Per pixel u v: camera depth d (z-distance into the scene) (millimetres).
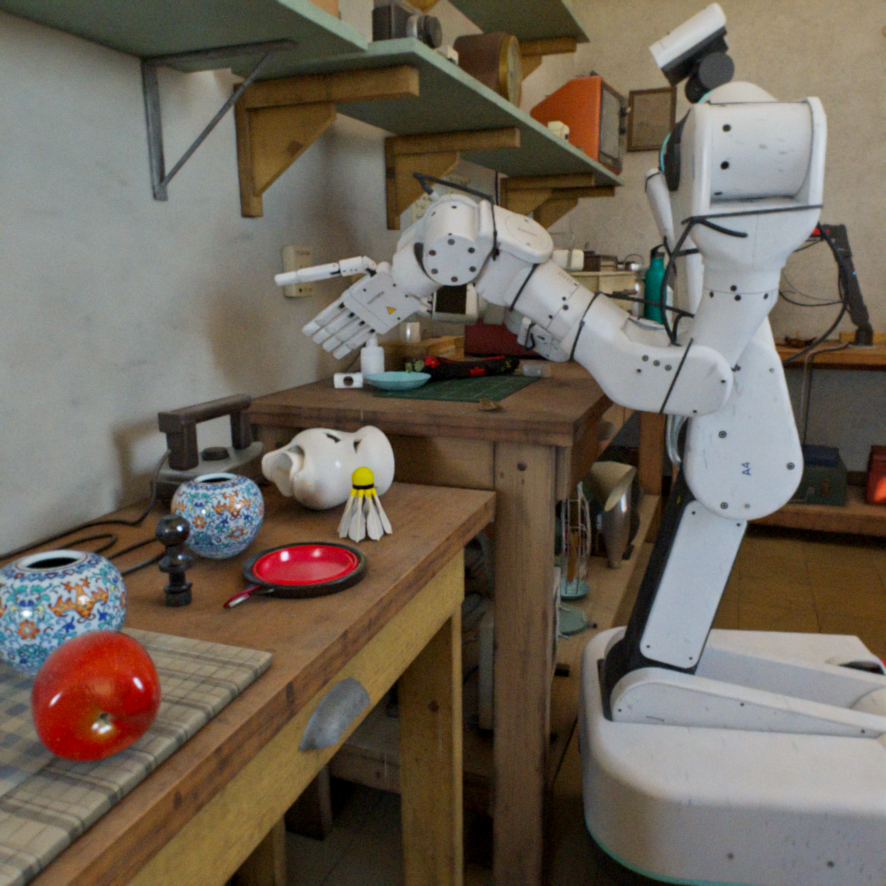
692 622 1195
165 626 695
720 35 1004
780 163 841
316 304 1501
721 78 1019
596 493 2071
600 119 2434
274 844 1308
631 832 1087
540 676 1230
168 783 482
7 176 859
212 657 614
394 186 1744
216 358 1226
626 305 1953
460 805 1181
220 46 978
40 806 445
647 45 3281
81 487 989
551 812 1349
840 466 3018
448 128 1629
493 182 2470
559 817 1535
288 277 1022
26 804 447
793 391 3368
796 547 2981
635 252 3480
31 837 421
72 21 873
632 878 1104
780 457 1068
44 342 921
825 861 1035
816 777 1066
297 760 669
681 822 1051
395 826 1516
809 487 3013
